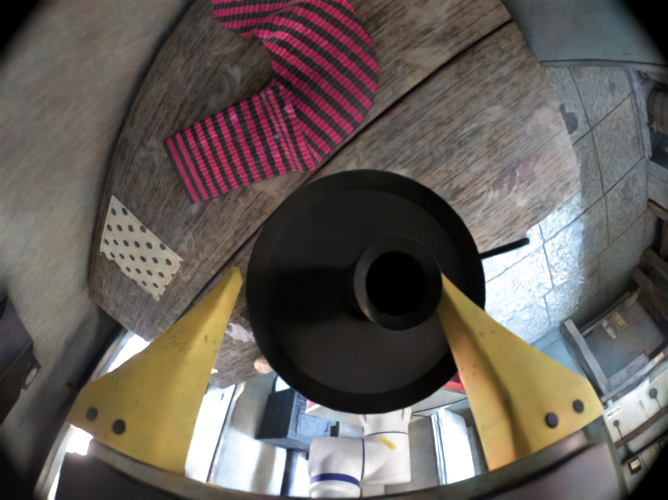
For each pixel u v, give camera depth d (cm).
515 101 19.1
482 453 272.1
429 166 24.7
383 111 23.2
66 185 21.2
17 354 17.0
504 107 19.7
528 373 5.0
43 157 14.2
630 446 56.7
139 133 23.8
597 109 67.3
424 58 18.4
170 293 40.4
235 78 20.7
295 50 18.7
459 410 264.7
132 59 17.3
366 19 16.8
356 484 51.2
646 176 75.2
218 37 17.9
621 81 52.4
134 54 16.9
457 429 243.4
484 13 14.3
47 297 28.5
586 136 77.3
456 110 20.9
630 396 82.7
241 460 131.7
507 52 16.2
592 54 22.5
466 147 23.0
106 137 23.7
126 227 32.4
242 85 21.1
